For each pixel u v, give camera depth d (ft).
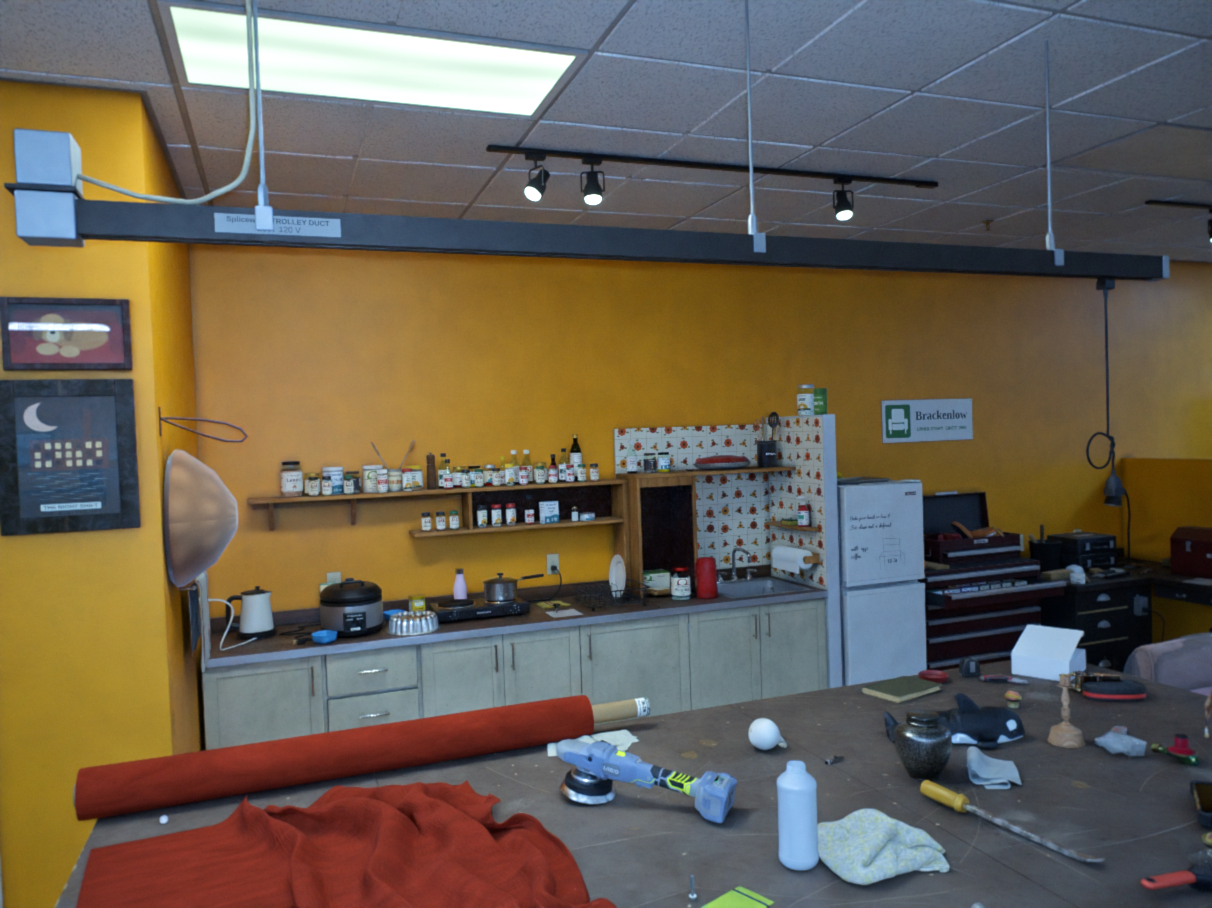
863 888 6.001
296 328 14.833
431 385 15.633
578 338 16.579
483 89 9.722
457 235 6.792
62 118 9.209
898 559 16.610
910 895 5.891
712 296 17.546
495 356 16.029
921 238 18.363
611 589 15.956
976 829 6.809
